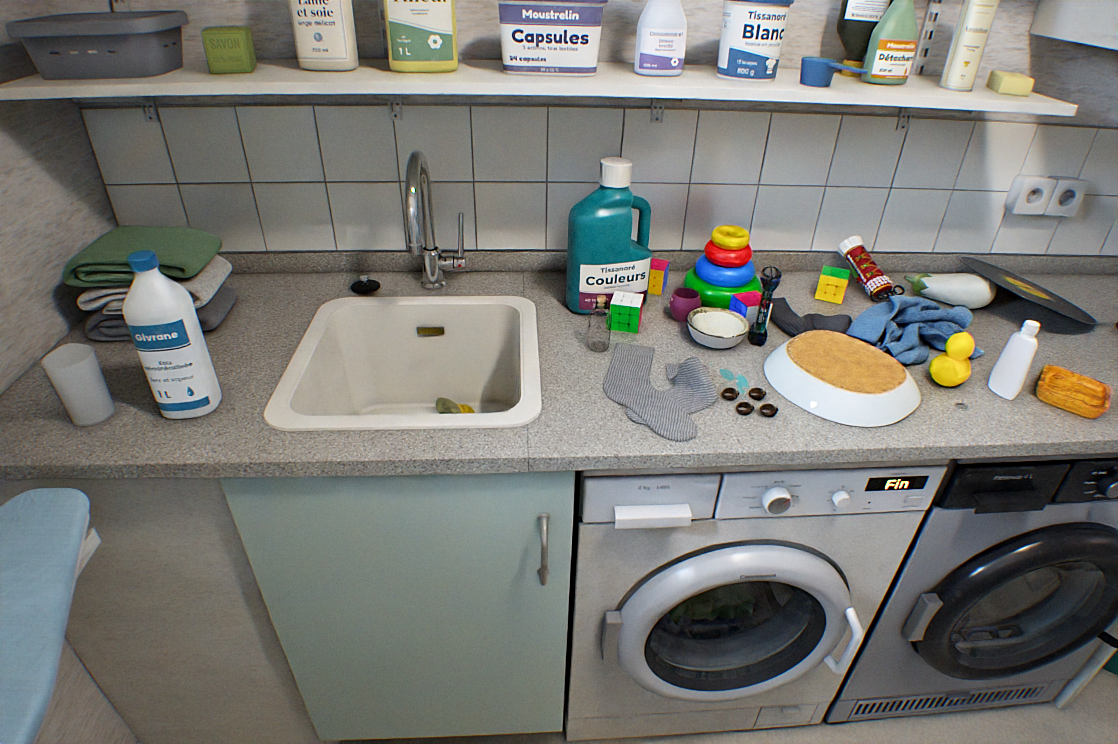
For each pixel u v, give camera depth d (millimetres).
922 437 963
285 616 1084
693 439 945
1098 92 1289
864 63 1111
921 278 1352
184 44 1134
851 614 1137
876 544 1116
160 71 997
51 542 766
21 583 713
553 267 1417
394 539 996
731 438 949
